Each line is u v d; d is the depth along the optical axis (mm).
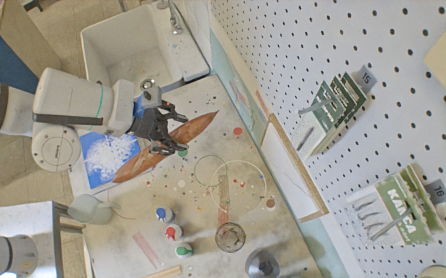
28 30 1625
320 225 585
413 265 266
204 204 788
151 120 559
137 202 790
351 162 345
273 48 439
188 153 857
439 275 200
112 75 1442
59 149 445
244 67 675
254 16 453
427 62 144
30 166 1774
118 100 479
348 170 360
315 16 294
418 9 161
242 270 704
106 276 692
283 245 731
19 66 1437
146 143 874
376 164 292
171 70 1336
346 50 269
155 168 837
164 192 804
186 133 653
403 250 281
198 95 949
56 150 442
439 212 208
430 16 154
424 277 218
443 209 202
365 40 235
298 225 754
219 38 778
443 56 129
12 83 1510
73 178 822
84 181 818
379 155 281
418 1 158
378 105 254
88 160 829
